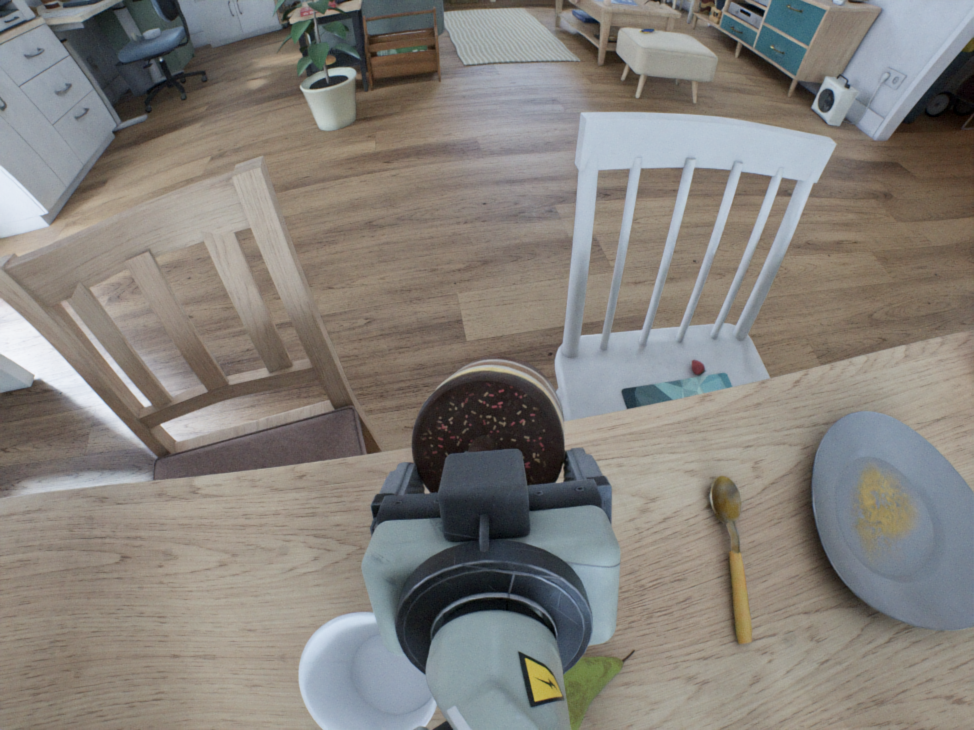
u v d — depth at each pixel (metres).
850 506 0.332
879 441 0.357
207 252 1.641
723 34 3.316
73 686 0.263
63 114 1.954
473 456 0.187
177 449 0.727
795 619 0.290
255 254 1.613
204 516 0.349
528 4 3.512
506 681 0.105
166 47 2.329
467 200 1.734
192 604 0.306
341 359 1.343
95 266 0.443
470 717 0.089
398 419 1.235
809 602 0.296
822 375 0.415
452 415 0.249
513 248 1.582
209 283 1.543
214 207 0.455
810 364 1.304
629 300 1.449
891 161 2.124
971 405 0.387
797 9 2.173
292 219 1.715
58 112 1.922
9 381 1.243
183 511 0.350
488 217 1.675
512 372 0.257
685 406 0.401
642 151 0.519
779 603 0.299
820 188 1.879
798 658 0.273
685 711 0.262
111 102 2.853
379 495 0.217
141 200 1.928
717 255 1.569
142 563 0.320
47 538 0.326
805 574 0.309
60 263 0.414
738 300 1.450
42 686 0.263
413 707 0.267
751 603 0.302
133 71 2.727
